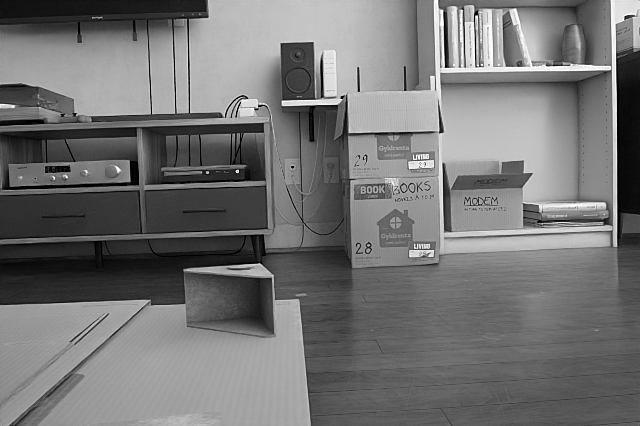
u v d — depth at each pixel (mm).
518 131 2473
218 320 828
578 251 2158
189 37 2410
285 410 505
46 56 2381
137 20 2393
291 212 2481
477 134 2463
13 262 2392
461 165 2449
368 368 933
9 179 1961
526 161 2483
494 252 2216
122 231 1967
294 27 2432
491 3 2377
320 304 1418
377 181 1943
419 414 745
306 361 980
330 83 2241
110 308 902
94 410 515
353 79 2460
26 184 1966
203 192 1975
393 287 1600
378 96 1926
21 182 1965
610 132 2234
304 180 2475
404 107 1930
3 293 1691
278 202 2475
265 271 769
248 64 2431
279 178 2469
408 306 1363
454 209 2219
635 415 710
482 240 2233
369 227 1952
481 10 2193
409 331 1145
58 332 734
